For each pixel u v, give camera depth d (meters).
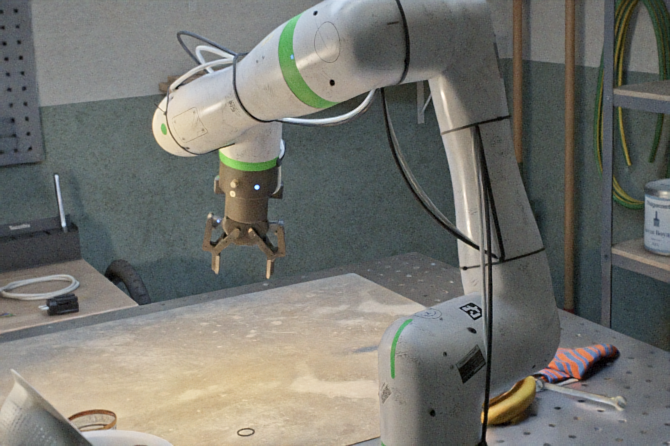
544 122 3.610
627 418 1.798
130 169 3.180
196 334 2.286
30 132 3.006
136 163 3.186
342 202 3.532
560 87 3.514
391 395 1.429
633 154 3.259
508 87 3.758
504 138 1.543
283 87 1.501
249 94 1.569
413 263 2.734
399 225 3.650
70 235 2.959
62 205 2.989
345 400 1.916
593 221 3.460
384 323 2.300
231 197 1.908
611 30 2.745
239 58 3.281
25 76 2.975
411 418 1.416
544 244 3.699
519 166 3.636
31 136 3.009
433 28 1.454
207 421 1.856
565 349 2.069
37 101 3.001
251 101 1.575
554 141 3.578
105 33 3.079
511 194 1.536
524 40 3.645
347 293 2.512
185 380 2.040
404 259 2.772
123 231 3.202
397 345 1.410
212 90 1.646
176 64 3.192
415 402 1.409
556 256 3.650
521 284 1.523
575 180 3.511
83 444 1.314
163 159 3.223
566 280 3.489
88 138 3.107
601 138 3.230
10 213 3.040
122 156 3.163
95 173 3.134
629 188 3.294
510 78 3.741
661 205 2.741
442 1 1.477
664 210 2.739
